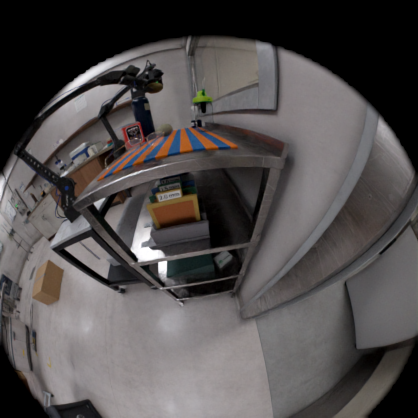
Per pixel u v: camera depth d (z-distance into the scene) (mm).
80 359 592
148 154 199
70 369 494
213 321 816
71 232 341
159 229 329
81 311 845
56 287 908
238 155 157
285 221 248
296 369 568
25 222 1088
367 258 104
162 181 299
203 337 764
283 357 636
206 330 787
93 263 1126
